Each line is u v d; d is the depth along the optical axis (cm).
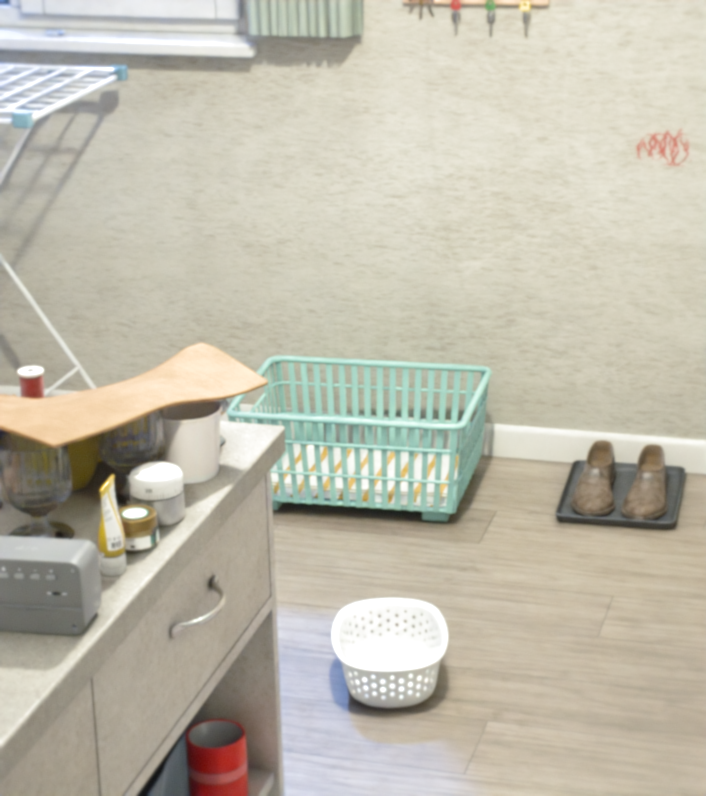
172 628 229.3
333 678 385.8
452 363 488.5
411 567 432.5
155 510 225.0
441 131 469.0
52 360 520.4
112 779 216.0
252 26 465.6
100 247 505.0
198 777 265.0
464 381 489.2
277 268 493.1
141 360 512.9
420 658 391.9
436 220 476.9
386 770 353.2
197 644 238.9
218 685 272.9
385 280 486.0
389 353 492.4
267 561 263.0
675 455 478.9
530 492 470.1
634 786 346.3
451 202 474.3
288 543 446.2
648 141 455.9
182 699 235.3
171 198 494.7
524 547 440.8
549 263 472.6
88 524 231.8
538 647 395.8
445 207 475.1
